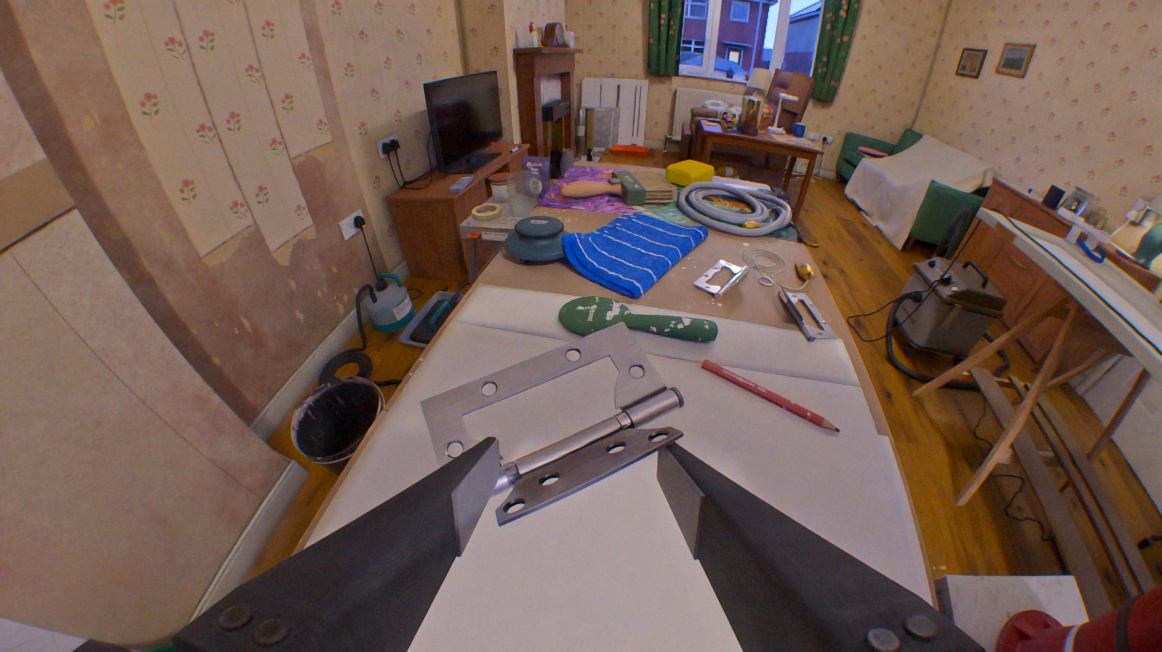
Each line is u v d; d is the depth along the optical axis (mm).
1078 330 513
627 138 3762
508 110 2107
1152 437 599
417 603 55
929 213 1915
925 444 1021
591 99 3620
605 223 667
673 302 483
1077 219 963
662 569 238
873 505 254
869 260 2057
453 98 1491
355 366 1383
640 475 299
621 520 269
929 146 2262
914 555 213
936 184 1795
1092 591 335
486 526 265
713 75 3280
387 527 58
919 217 1975
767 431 326
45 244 282
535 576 236
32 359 276
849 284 1824
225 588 647
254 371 1037
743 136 1981
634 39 3131
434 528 67
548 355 159
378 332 1543
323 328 1356
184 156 663
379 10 1175
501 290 506
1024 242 636
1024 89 1338
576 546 254
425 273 1840
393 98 1454
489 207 1293
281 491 882
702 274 536
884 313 1620
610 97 3562
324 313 1351
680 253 553
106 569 366
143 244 608
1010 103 1494
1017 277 1357
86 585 317
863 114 2915
